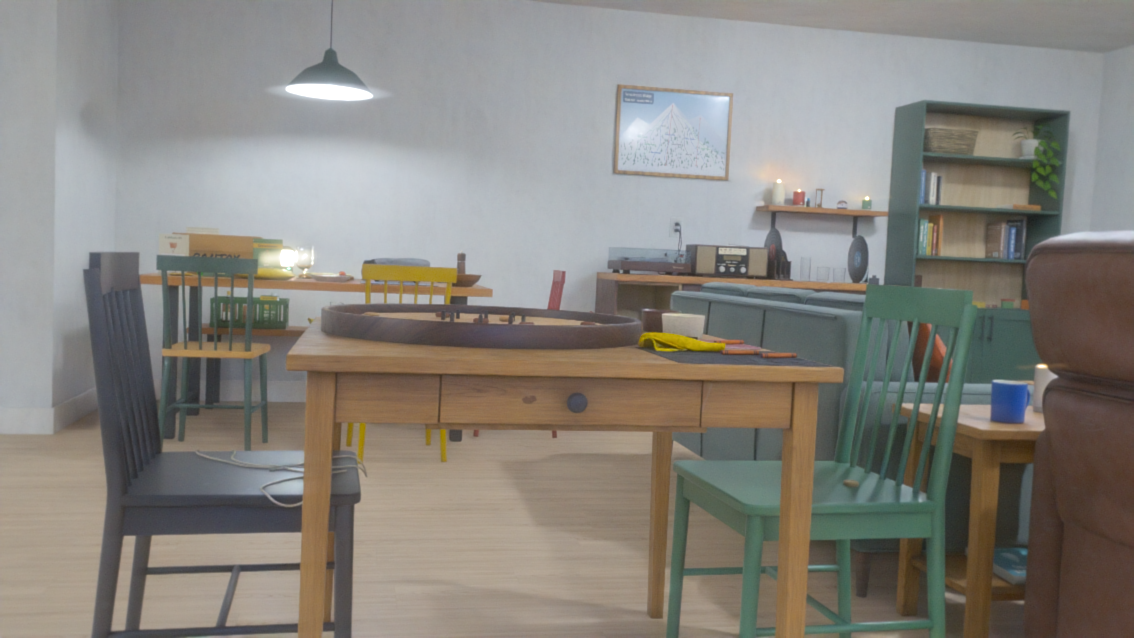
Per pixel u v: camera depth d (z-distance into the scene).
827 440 2.949
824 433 2.966
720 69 6.328
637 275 5.757
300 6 5.828
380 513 3.505
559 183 6.181
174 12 5.703
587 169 6.208
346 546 1.873
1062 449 2.106
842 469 2.312
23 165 4.580
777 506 1.933
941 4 5.764
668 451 2.563
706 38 6.298
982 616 2.393
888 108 6.559
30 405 4.651
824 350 2.980
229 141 5.802
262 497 1.832
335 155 5.918
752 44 6.357
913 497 2.056
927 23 6.207
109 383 1.773
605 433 5.344
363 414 1.612
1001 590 2.441
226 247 4.958
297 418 5.383
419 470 4.226
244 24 5.777
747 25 6.342
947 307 2.095
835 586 2.926
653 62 6.243
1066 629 2.137
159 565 2.844
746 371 1.692
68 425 4.901
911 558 2.685
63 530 3.146
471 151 6.067
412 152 6.001
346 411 1.607
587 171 6.209
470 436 5.074
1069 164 6.832
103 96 5.390
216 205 5.811
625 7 6.124
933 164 6.607
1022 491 2.853
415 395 1.626
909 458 2.681
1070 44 6.612
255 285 4.611
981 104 6.292
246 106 5.807
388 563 2.947
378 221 5.989
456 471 4.238
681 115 6.288
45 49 4.566
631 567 3.014
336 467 2.079
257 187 5.847
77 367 5.066
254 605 2.558
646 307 6.302
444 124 6.026
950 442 2.027
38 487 3.670
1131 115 6.562
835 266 6.561
